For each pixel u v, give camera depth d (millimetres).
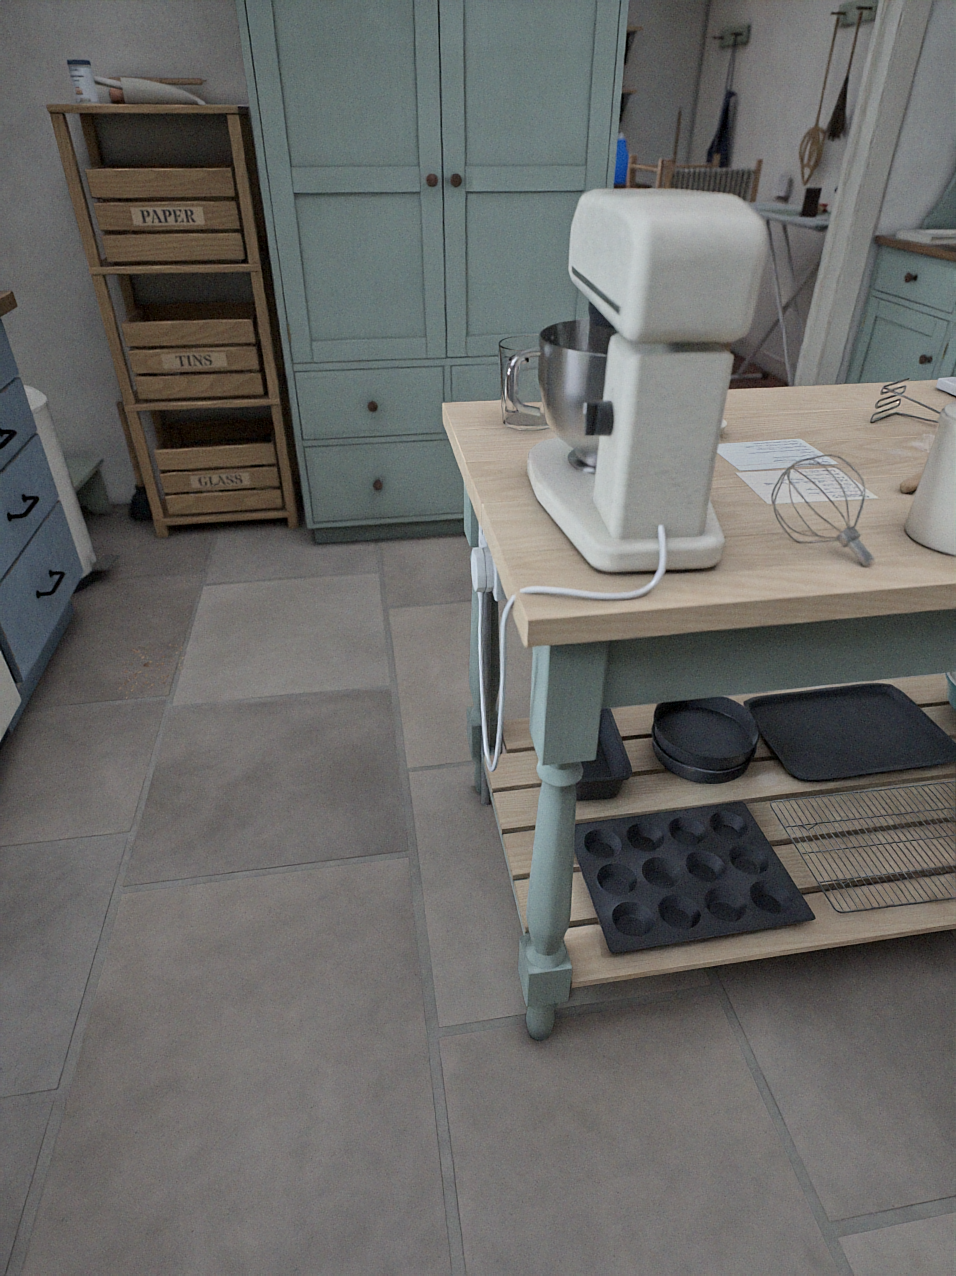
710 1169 1143
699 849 1391
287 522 2957
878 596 824
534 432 1221
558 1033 1312
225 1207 1100
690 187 4378
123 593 2514
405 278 2341
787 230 4415
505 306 2432
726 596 805
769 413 1306
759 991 1376
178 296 2720
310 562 2693
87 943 1450
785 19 4254
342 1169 1141
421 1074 1255
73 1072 1257
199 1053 1281
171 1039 1300
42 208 2515
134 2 2277
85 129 2393
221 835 1670
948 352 2704
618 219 712
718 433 778
